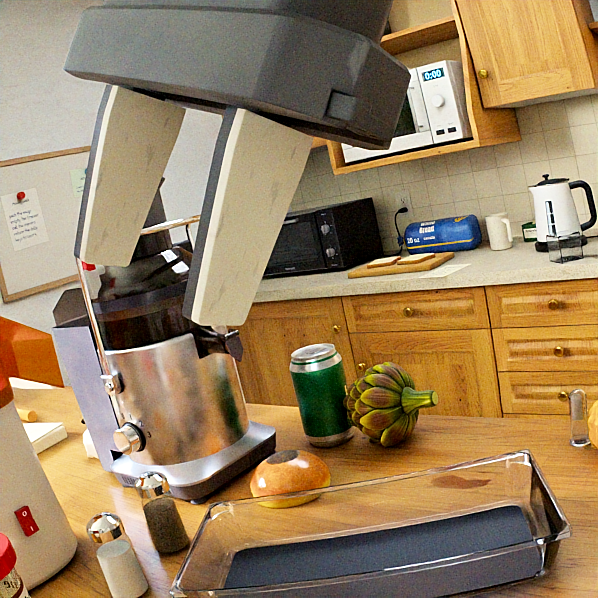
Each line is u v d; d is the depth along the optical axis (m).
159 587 0.547
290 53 0.144
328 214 2.448
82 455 0.952
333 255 2.486
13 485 0.566
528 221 2.318
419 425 0.798
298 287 2.341
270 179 0.181
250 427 0.799
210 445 0.733
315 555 0.547
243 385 2.728
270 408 0.997
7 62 1.963
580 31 1.689
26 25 2.012
